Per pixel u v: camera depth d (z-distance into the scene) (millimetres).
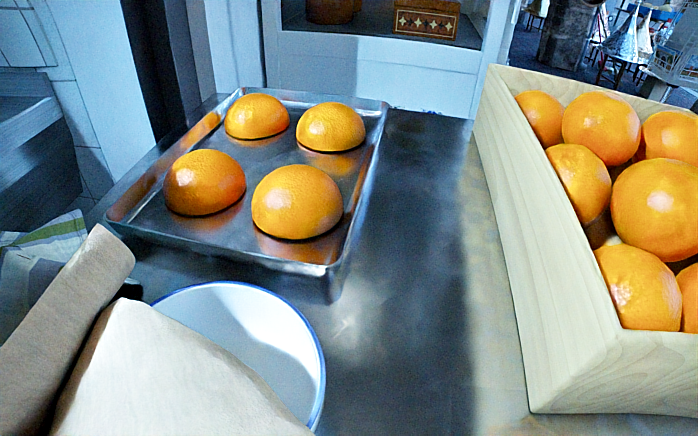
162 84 523
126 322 130
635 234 188
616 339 117
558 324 165
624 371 133
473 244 271
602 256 174
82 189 734
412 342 208
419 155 362
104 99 562
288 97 426
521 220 236
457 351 204
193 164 273
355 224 282
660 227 172
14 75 532
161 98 536
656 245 178
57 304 118
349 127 348
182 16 433
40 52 499
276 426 109
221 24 489
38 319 111
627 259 161
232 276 239
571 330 151
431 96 656
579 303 148
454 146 380
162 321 132
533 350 187
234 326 184
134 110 570
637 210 184
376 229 279
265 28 614
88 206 776
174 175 271
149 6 435
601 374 136
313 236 263
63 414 110
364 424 171
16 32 479
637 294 148
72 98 566
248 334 185
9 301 151
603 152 258
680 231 165
